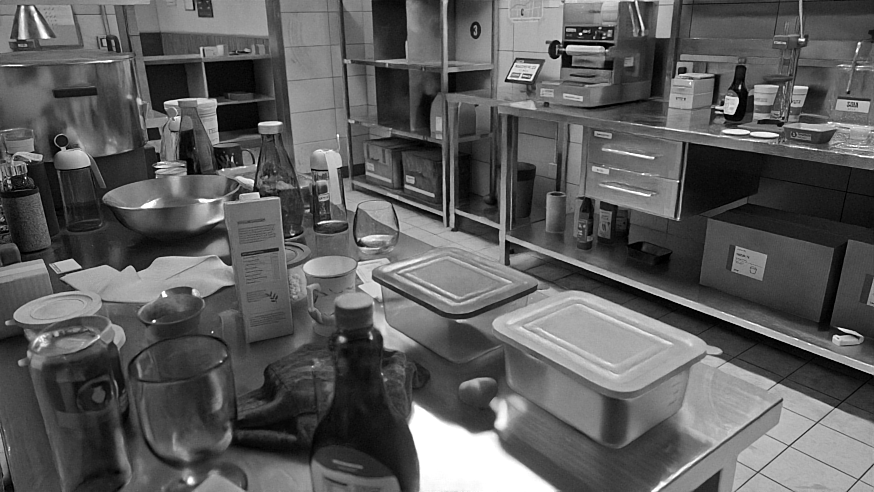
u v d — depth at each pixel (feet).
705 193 8.645
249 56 21.370
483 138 14.459
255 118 24.004
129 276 3.799
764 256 8.208
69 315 3.003
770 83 9.192
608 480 2.186
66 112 4.959
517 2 12.748
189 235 4.580
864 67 7.661
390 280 3.079
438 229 13.742
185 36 28.829
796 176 9.284
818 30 8.649
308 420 2.401
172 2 29.140
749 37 9.373
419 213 14.856
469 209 13.290
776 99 9.176
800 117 8.737
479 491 2.145
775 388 7.841
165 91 21.740
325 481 1.803
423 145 15.810
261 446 2.369
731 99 8.418
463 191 14.675
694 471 2.274
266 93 23.059
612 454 2.313
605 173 9.115
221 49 21.167
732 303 8.435
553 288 10.735
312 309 3.055
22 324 2.945
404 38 15.103
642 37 10.060
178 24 29.245
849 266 7.499
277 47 15.985
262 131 4.380
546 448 2.349
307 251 3.615
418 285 3.036
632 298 10.319
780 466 6.520
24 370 2.935
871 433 7.005
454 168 13.081
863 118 7.796
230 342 3.148
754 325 7.888
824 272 7.698
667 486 2.171
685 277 9.268
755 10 9.227
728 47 9.550
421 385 2.716
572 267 11.596
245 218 2.936
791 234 8.008
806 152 6.898
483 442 2.387
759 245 8.232
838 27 8.458
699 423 2.478
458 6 14.055
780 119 8.141
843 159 6.632
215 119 6.586
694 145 8.163
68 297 3.227
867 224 8.702
